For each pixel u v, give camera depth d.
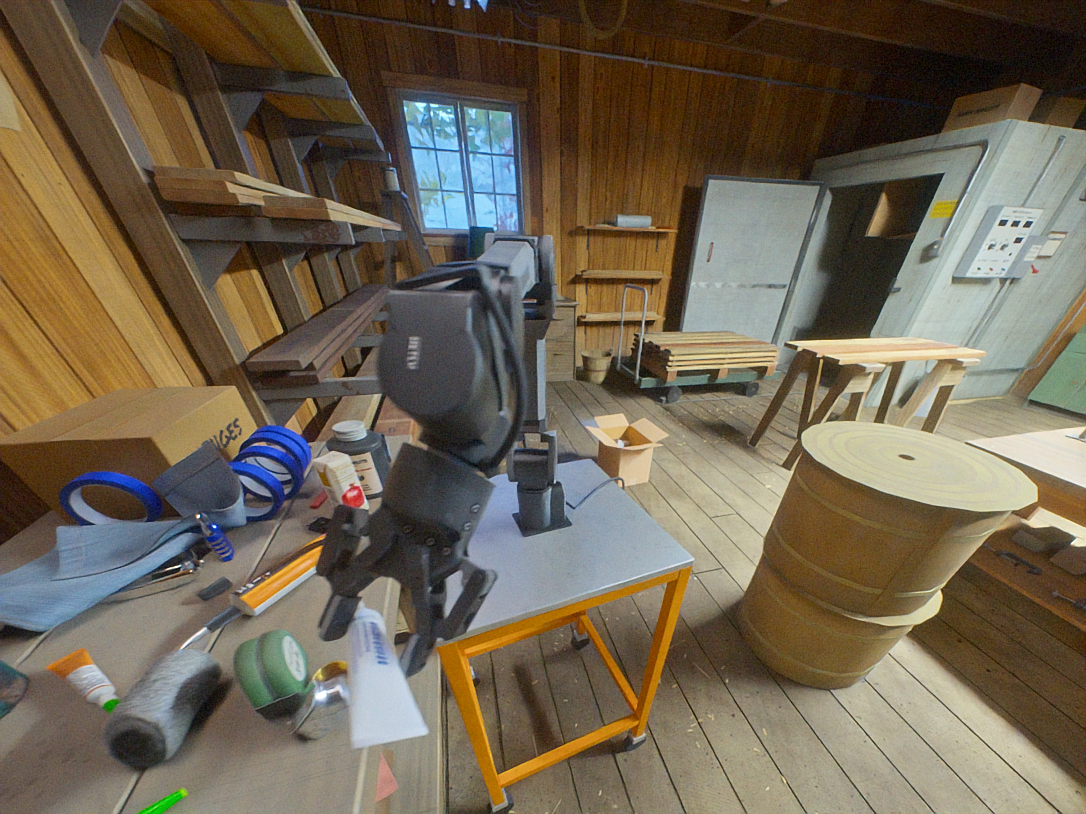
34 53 0.732
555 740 1.181
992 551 1.701
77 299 0.775
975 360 2.413
